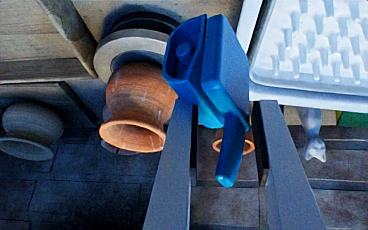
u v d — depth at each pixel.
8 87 0.632
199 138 0.746
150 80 0.425
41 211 0.720
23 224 0.711
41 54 0.553
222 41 0.124
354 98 0.487
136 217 0.676
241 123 0.127
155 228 0.091
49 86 0.615
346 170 0.656
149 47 0.436
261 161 0.112
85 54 0.492
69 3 0.454
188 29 0.141
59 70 0.543
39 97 0.654
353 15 0.350
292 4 0.377
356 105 0.483
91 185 0.731
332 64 0.451
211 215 0.657
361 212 0.614
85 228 0.682
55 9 0.422
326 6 0.354
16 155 0.684
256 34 0.401
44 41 0.524
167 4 0.448
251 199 0.659
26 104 0.640
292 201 0.096
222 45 0.123
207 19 0.133
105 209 0.698
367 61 0.420
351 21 0.390
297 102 0.488
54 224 0.701
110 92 0.435
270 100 0.130
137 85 0.420
